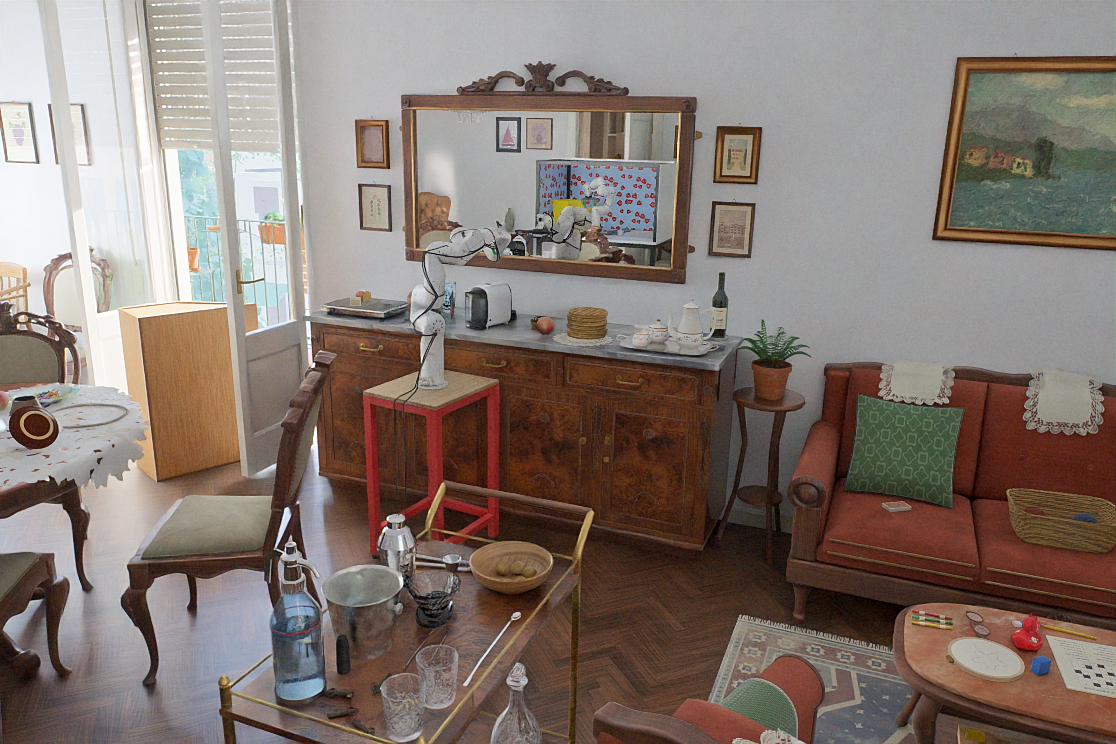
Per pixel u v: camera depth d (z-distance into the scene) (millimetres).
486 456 3965
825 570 3165
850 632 3223
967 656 2286
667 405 3565
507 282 3993
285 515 3072
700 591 3489
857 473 3382
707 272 3869
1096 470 3233
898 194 3494
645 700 2811
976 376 3470
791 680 1946
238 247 4217
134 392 4437
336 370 4166
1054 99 3207
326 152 4467
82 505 3323
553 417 3777
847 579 3141
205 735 2606
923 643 2359
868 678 2942
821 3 3426
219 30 3933
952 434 3306
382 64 4221
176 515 2952
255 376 4447
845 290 3664
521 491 3936
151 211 4961
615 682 2900
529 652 3056
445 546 2167
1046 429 3280
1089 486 3246
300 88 4430
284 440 2634
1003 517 3216
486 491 2193
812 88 3516
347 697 1578
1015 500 3359
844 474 3598
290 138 4468
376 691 1597
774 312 3801
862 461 3374
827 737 2648
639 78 3769
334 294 4672
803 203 3641
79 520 3288
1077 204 3263
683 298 3941
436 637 1779
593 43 3807
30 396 3057
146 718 2675
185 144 5006
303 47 4364
